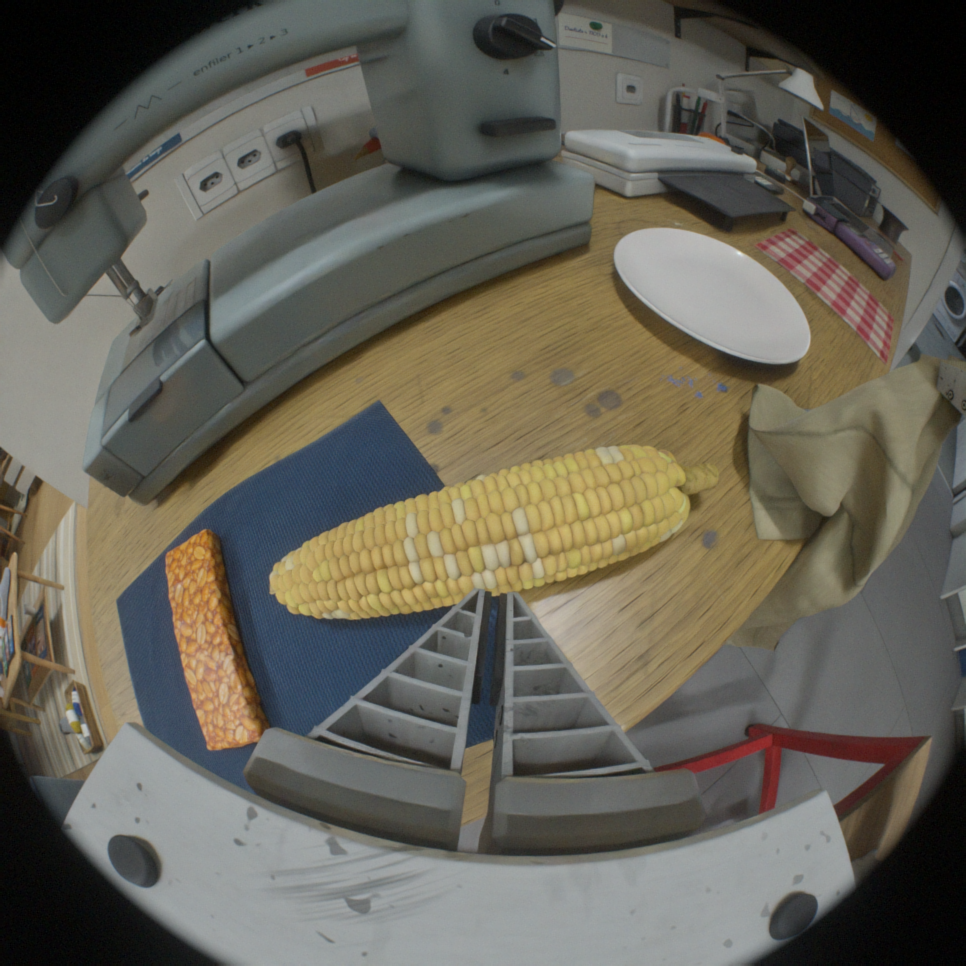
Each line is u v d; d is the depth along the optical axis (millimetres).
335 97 269
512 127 145
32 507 1315
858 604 721
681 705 724
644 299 203
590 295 236
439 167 173
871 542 106
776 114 467
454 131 148
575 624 154
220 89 58
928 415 62
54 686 743
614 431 190
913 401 66
